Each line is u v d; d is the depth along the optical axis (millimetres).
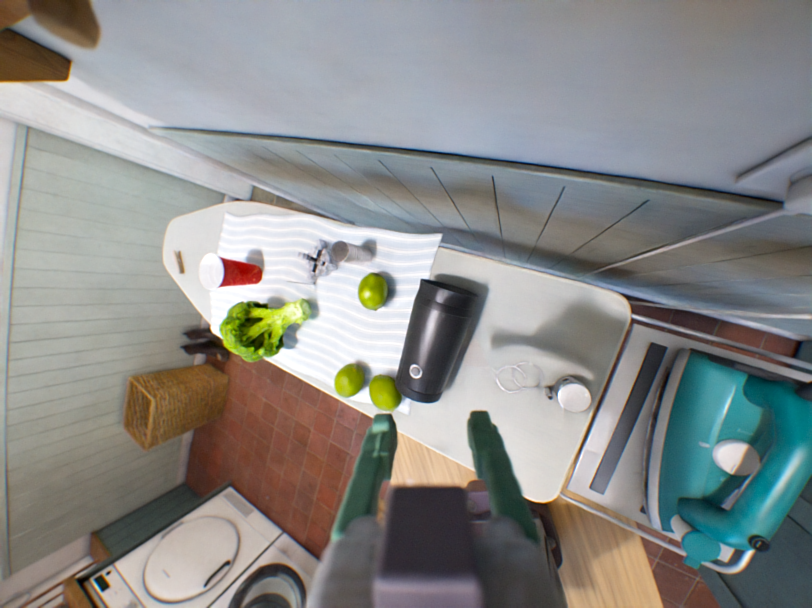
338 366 561
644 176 265
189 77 324
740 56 128
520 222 548
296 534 1788
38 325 1247
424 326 388
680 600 1019
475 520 538
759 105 151
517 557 91
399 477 675
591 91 183
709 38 126
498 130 264
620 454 392
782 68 126
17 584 1390
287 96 312
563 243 615
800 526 672
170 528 1613
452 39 175
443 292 374
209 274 573
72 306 1344
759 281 449
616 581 501
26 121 956
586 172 288
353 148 398
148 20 231
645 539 1067
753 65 130
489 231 723
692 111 172
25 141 1048
